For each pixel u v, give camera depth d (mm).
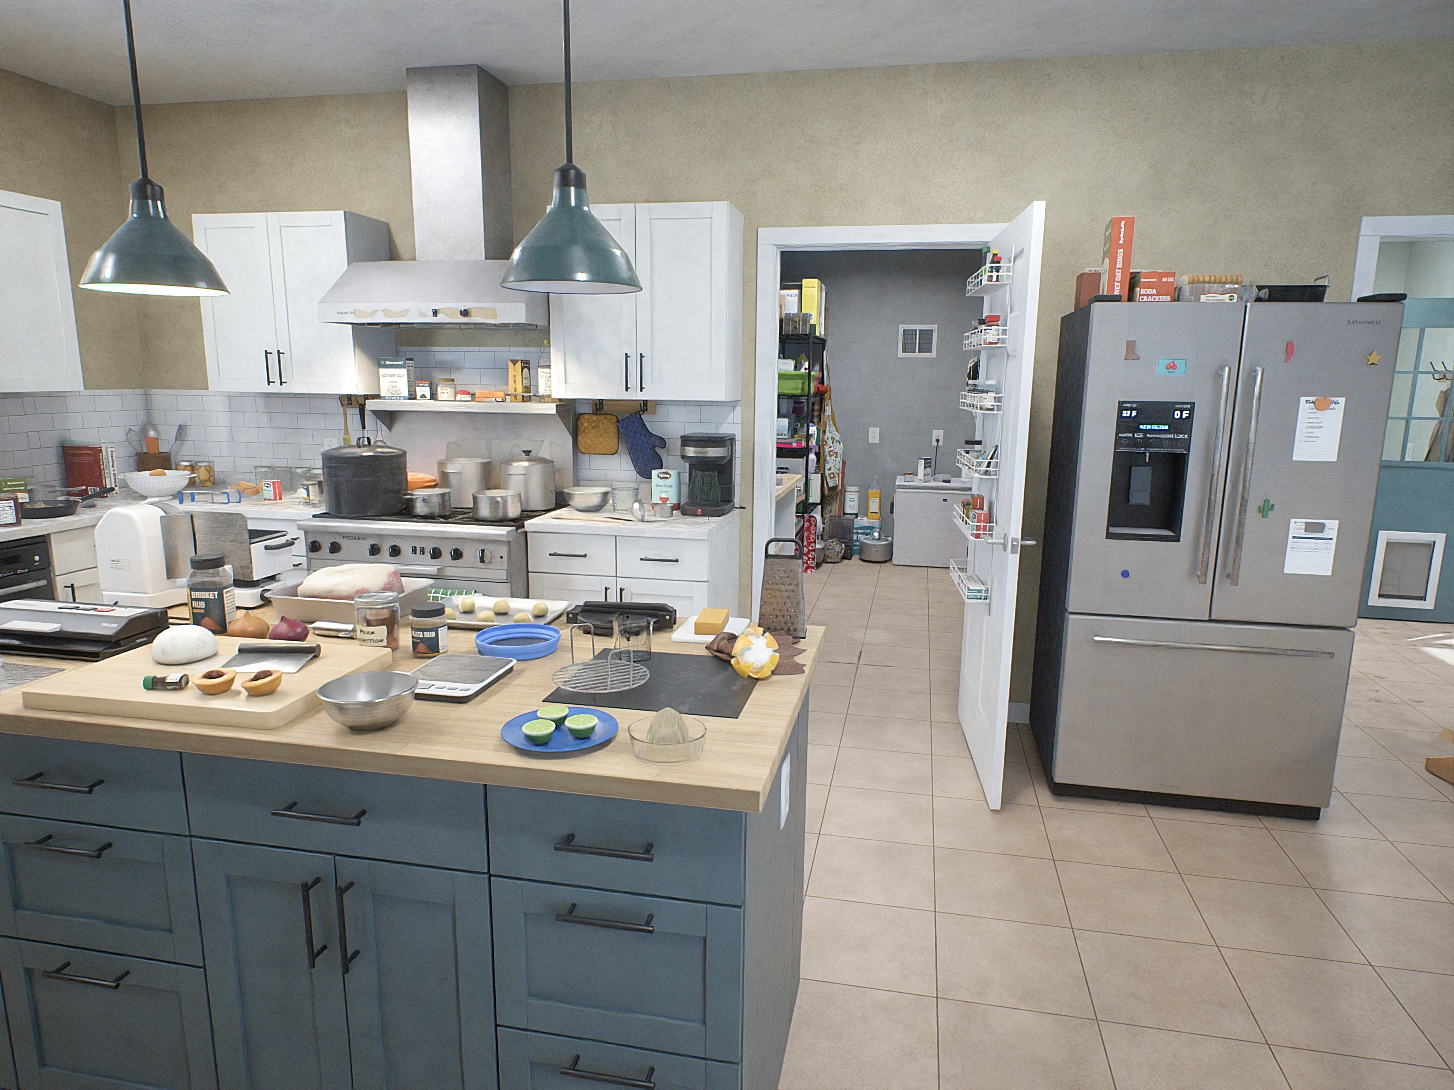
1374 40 3311
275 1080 1645
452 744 1451
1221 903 2655
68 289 3813
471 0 3062
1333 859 2909
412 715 1571
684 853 1384
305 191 4239
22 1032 1739
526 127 3980
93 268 1743
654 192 3923
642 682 1670
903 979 2300
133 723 1520
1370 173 3391
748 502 4100
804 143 3765
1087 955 2406
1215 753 3126
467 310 3602
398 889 1502
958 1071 1997
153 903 1623
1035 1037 2103
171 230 1812
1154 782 3186
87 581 3647
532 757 1406
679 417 4088
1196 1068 2015
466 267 3795
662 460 4137
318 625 2025
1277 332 2846
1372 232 3413
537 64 3687
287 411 4474
